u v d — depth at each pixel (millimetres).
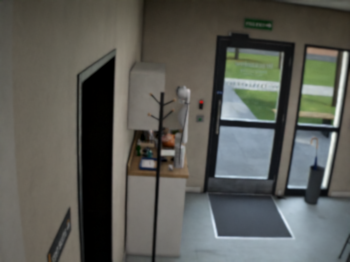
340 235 4494
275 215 4954
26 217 891
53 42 1036
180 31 4901
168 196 3790
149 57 4993
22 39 795
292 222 4795
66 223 1300
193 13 4836
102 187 2598
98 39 1754
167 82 5086
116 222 3058
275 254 4097
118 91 2723
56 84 1106
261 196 5486
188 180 5474
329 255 4076
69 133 1315
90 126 2479
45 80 995
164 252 3972
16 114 800
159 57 4994
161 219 3861
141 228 3889
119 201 3236
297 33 4904
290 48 4965
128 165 3701
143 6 4782
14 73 769
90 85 2404
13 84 769
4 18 685
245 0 4787
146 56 4989
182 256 4007
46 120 1030
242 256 4049
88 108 2445
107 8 1935
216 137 5304
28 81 861
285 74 5064
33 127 922
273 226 4679
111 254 2748
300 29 4889
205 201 5268
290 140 5319
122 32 2702
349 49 4960
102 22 1822
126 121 3506
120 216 3386
